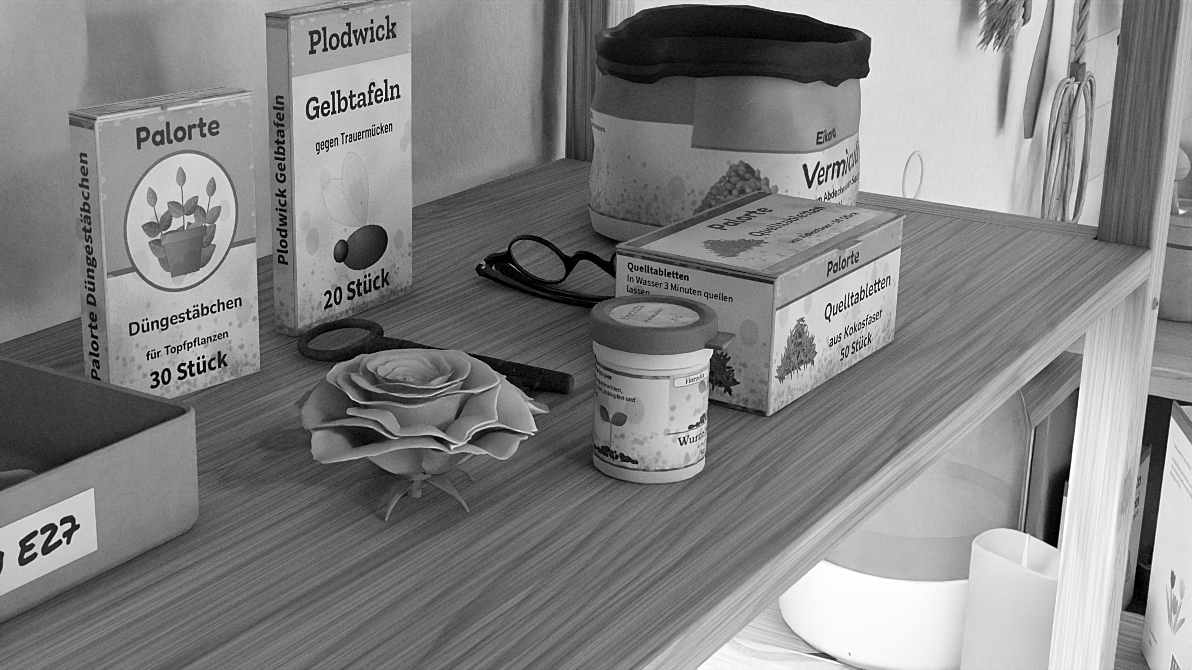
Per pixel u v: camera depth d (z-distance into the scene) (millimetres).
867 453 734
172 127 743
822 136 984
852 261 815
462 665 558
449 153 1163
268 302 909
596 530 656
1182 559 1329
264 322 878
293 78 821
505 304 916
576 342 861
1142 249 1050
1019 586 1277
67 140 881
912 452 744
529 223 1072
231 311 789
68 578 593
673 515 670
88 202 728
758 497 688
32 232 872
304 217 845
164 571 615
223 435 735
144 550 624
